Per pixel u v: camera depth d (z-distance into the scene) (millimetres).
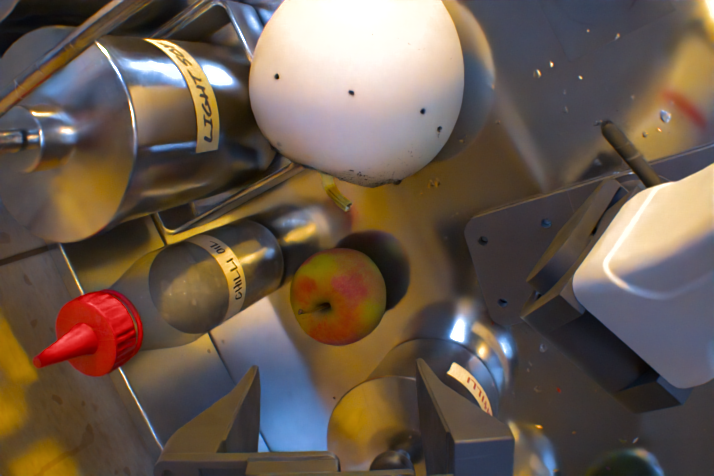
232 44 447
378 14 314
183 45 373
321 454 211
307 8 321
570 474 430
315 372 478
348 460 390
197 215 481
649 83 369
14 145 281
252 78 344
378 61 310
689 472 403
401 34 314
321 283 402
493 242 407
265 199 464
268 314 481
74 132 297
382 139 323
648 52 366
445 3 399
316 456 211
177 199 366
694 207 199
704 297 191
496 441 216
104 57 290
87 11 358
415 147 334
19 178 316
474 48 399
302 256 463
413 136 328
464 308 433
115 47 299
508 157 405
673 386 242
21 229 406
